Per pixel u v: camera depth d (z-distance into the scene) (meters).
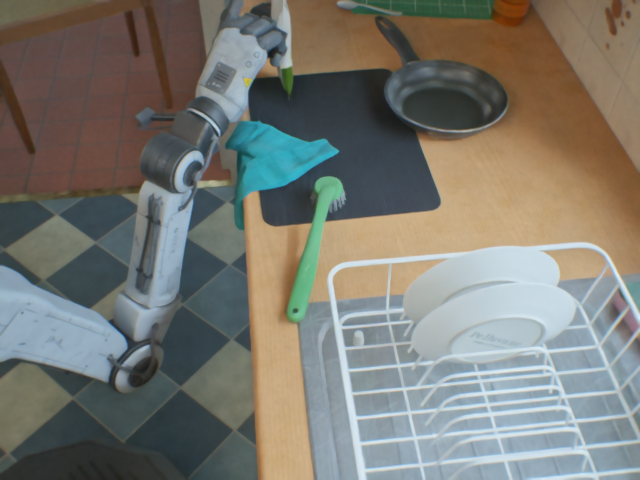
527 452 0.732
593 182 1.049
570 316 0.728
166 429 1.761
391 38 1.231
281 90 1.202
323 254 0.948
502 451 0.735
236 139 1.117
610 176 1.058
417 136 1.122
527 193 1.032
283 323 0.869
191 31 3.061
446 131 1.069
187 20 3.124
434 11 1.388
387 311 0.856
